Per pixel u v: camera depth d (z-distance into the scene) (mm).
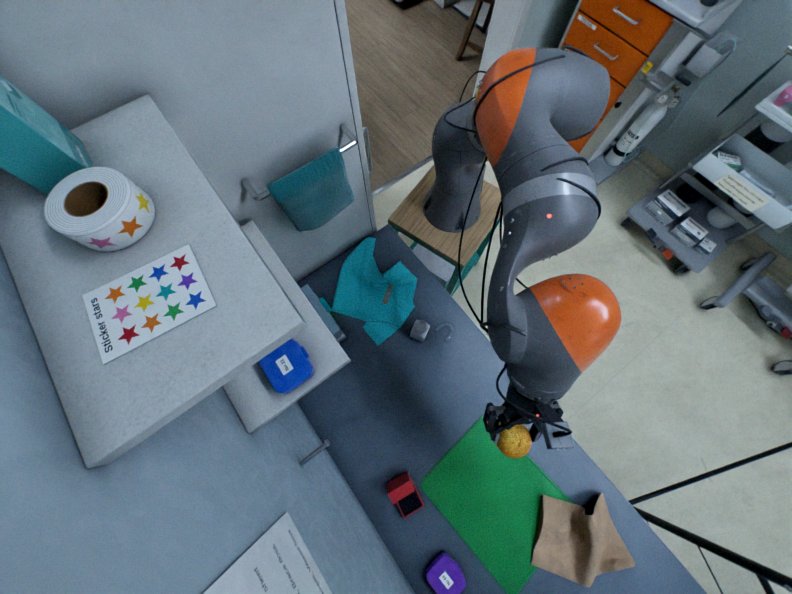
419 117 2242
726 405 1604
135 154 353
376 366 906
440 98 2301
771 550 1405
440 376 896
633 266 1858
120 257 311
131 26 341
